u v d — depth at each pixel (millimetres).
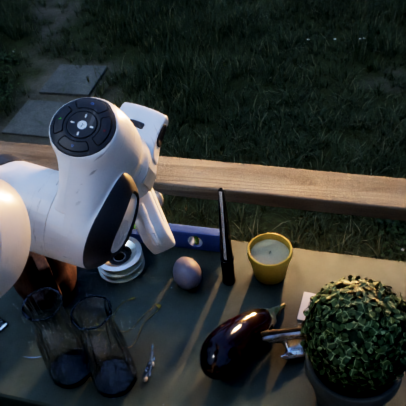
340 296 821
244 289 1181
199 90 4072
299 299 1150
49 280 1074
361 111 3712
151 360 1074
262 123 3636
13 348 1130
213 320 1133
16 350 1126
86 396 1040
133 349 1102
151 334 1123
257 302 1154
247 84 4044
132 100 3877
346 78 3967
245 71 4134
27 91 4311
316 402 991
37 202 609
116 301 1190
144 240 768
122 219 616
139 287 1211
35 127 3933
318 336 822
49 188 616
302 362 1048
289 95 3905
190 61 4219
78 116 593
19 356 1115
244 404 1000
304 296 1153
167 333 1121
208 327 1122
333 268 1198
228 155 3421
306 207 1142
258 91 4026
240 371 1047
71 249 607
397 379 868
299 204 1141
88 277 1244
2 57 4557
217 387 1028
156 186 1210
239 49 4236
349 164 3324
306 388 1011
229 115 3785
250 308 1145
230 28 4698
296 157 3431
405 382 1002
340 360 790
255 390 1017
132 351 1099
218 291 1184
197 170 1220
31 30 5017
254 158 3369
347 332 792
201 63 4331
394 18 4506
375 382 813
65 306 1193
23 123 3983
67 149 581
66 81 4357
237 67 4197
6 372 1092
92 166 586
